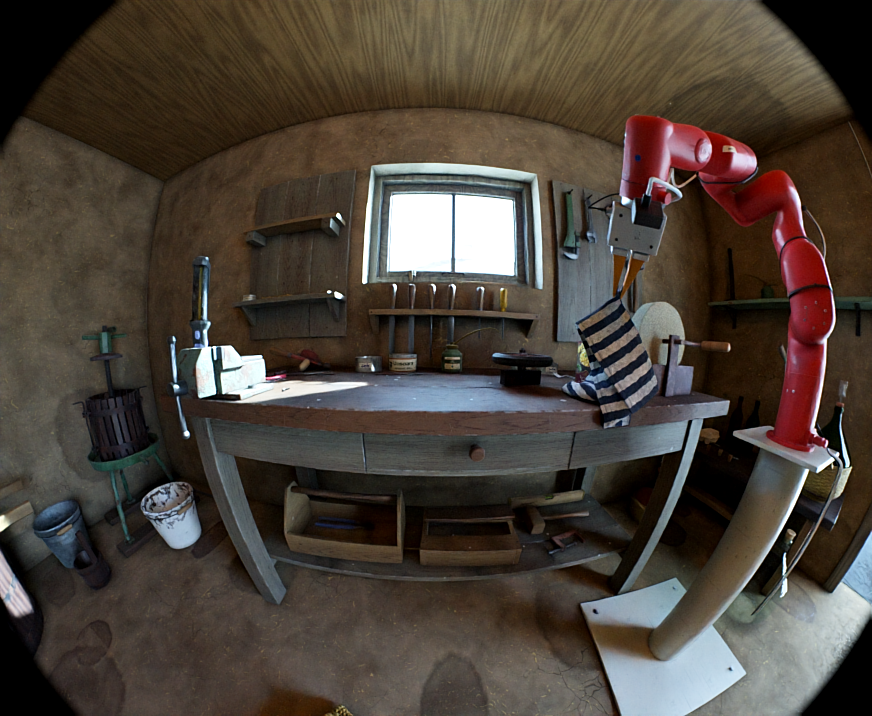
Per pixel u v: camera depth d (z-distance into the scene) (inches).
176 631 11.10
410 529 32.63
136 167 19.79
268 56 13.35
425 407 15.97
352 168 33.37
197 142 24.25
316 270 35.75
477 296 35.74
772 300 18.90
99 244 18.43
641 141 6.89
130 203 22.75
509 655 17.93
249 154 31.08
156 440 29.72
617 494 45.47
